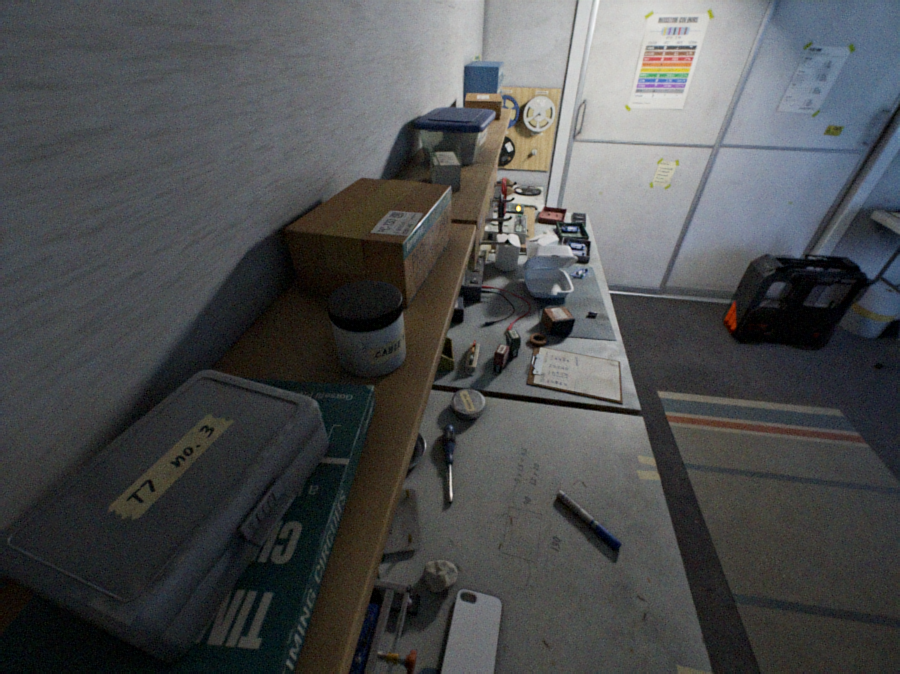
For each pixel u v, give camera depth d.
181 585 0.183
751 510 1.649
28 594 0.238
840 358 2.426
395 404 0.360
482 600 0.600
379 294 0.376
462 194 0.812
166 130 0.320
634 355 2.429
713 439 1.933
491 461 0.803
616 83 2.234
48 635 0.203
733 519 1.618
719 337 2.580
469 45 1.765
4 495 0.239
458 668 0.534
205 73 0.352
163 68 0.311
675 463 1.828
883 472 1.798
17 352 0.237
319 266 0.475
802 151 2.317
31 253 0.239
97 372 0.286
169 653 0.187
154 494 0.209
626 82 2.224
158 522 0.198
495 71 1.669
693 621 0.590
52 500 0.206
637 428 0.873
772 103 2.205
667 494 1.706
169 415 0.252
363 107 0.699
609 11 2.055
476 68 1.674
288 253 0.515
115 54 0.274
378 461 0.313
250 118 0.416
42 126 0.237
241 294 0.432
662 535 0.689
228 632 0.204
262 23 0.418
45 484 0.261
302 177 0.528
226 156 0.388
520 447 0.830
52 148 0.244
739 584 1.429
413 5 0.914
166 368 0.345
